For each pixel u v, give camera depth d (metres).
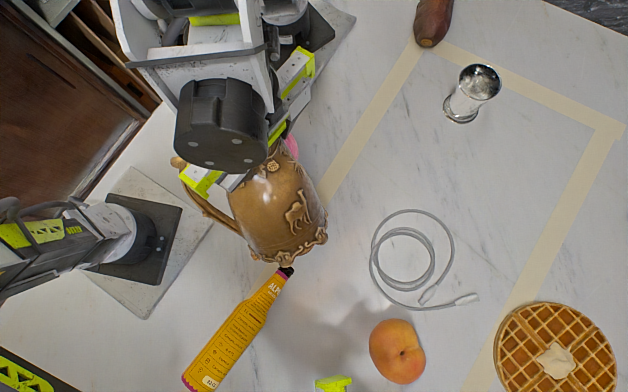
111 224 0.469
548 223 0.572
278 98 0.287
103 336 0.576
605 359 0.509
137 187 0.621
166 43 0.218
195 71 0.204
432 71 0.652
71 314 0.589
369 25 0.686
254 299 0.529
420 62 0.659
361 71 0.662
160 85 0.207
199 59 0.177
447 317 0.548
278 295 0.573
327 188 0.611
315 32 0.656
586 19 0.657
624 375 0.512
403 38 0.674
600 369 0.504
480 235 0.574
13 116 1.059
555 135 0.607
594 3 0.626
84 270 0.591
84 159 1.378
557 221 0.571
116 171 0.650
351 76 0.661
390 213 0.593
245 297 0.576
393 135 0.627
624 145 0.594
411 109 0.637
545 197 0.582
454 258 0.568
